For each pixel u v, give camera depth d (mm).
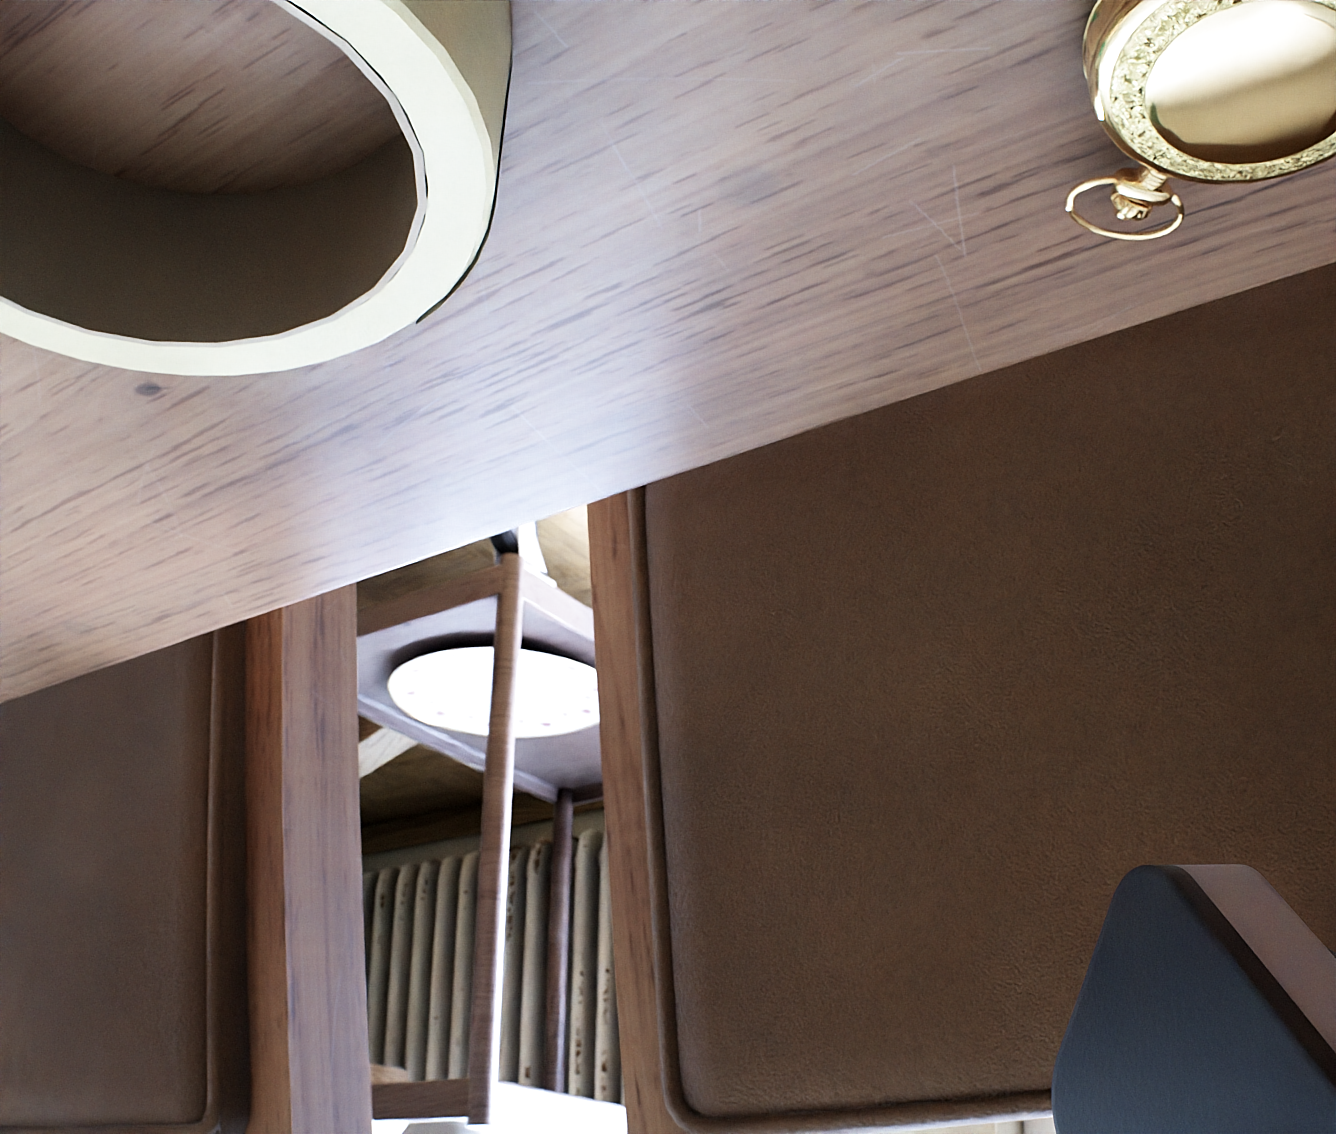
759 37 205
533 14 201
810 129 221
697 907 367
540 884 2464
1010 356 272
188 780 445
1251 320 334
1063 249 245
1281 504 317
